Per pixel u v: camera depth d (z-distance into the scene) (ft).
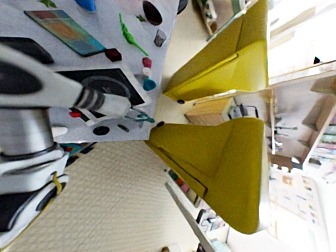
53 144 0.564
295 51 11.638
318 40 9.697
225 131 1.683
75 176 2.821
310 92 2.773
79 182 2.877
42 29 1.086
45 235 2.449
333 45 7.213
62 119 1.184
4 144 0.402
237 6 5.818
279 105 3.578
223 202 0.839
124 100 0.594
